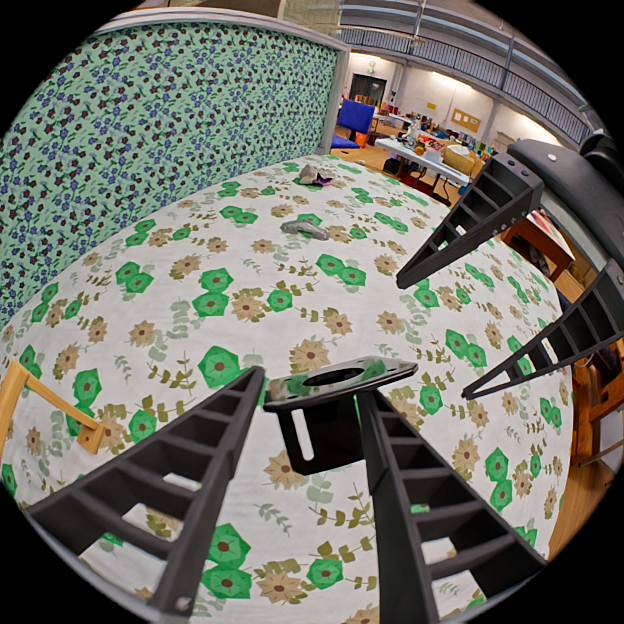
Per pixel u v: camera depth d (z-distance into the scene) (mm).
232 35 375
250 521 236
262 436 314
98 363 325
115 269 459
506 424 354
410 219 774
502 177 97
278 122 780
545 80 3471
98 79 221
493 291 609
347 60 722
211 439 63
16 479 123
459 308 534
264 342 409
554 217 86
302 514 252
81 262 457
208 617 115
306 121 891
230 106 580
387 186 941
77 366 309
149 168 513
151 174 530
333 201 758
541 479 268
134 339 368
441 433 342
